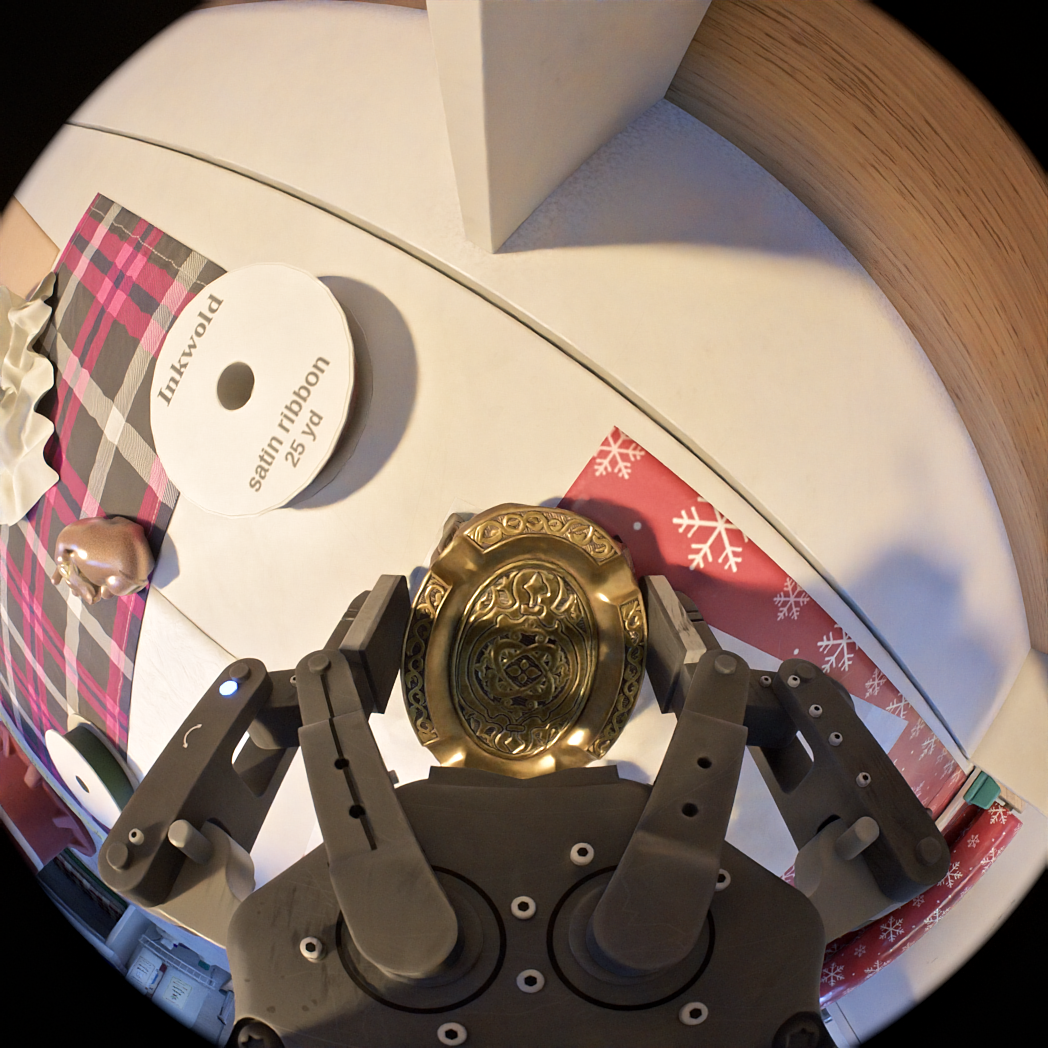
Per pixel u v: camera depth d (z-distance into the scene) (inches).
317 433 3.86
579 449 4.86
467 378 4.64
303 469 3.90
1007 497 5.28
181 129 3.28
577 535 4.01
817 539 5.30
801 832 2.09
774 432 5.01
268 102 3.51
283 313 3.58
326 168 3.97
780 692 2.79
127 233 3.57
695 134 4.25
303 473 3.90
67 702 4.65
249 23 2.70
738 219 4.53
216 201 3.82
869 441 5.16
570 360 4.71
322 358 3.73
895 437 5.20
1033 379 3.00
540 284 4.53
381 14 3.26
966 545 5.75
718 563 5.20
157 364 3.42
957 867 6.31
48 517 4.12
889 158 2.57
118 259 3.65
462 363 4.61
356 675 3.10
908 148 2.18
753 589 5.31
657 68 2.98
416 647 4.08
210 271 4.01
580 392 4.76
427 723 4.21
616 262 4.54
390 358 4.53
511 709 4.43
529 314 4.59
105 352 3.93
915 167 2.35
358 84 3.68
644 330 4.70
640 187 4.38
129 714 4.85
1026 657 7.13
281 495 3.91
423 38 3.55
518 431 4.78
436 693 4.26
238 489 3.84
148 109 2.87
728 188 4.43
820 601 5.47
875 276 4.68
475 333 4.57
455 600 4.14
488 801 1.99
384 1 3.09
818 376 4.95
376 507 4.77
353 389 4.29
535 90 2.08
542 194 4.09
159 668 4.79
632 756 5.55
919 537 5.54
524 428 4.78
